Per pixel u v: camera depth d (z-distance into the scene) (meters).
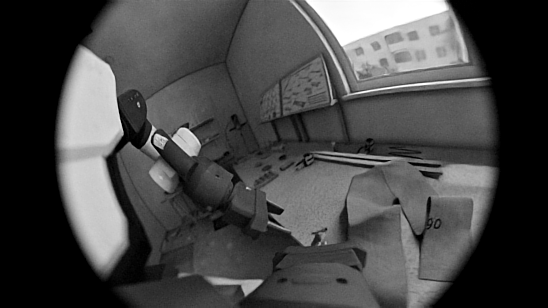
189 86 1.408
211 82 1.625
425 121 0.171
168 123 1.267
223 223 1.275
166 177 0.115
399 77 0.245
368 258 0.091
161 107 1.142
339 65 0.492
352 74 0.482
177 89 1.281
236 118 1.936
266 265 0.602
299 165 0.665
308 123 0.900
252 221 0.140
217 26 0.693
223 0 0.332
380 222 0.139
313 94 0.591
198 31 0.600
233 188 0.178
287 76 0.774
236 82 1.694
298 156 0.786
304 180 0.513
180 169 0.109
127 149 0.685
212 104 1.680
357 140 0.596
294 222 0.311
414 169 0.171
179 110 1.368
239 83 1.613
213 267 0.546
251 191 0.211
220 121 1.792
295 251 0.093
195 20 0.413
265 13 0.501
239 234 1.069
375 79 0.378
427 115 0.153
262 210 0.169
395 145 0.360
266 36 0.691
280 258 0.090
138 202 0.677
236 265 0.611
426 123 0.168
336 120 0.671
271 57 0.816
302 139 1.057
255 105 1.512
